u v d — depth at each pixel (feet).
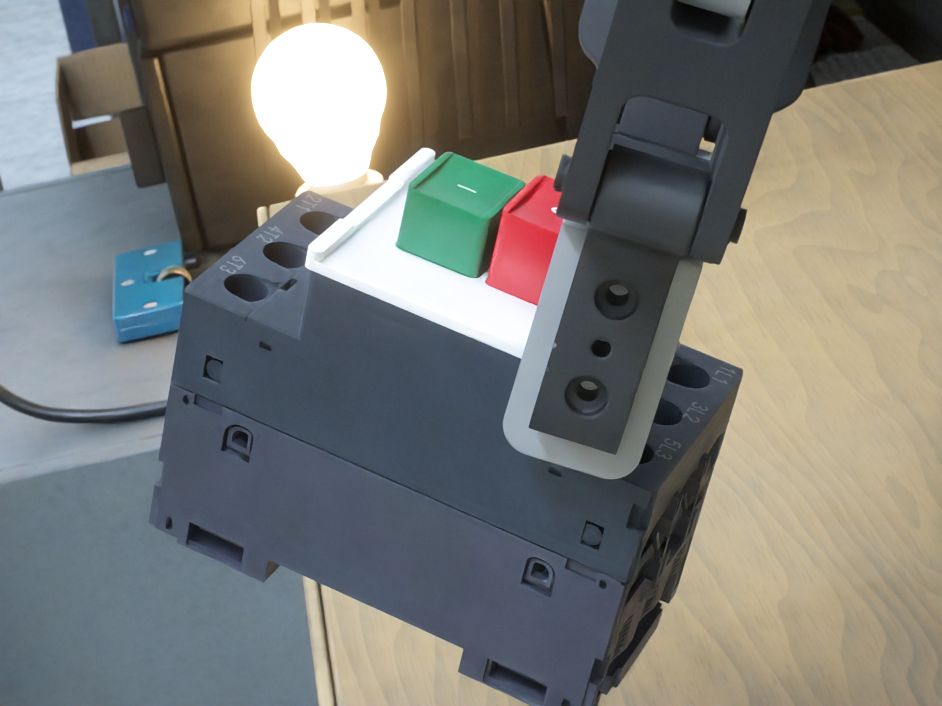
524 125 4.216
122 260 4.168
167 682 3.717
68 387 3.837
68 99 9.749
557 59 4.176
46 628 3.661
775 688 1.712
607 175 1.141
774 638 1.771
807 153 2.649
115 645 3.684
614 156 1.146
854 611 1.785
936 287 2.272
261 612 3.692
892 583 1.810
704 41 1.085
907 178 2.531
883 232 2.413
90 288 4.217
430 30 4.136
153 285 4.031
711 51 1.087
